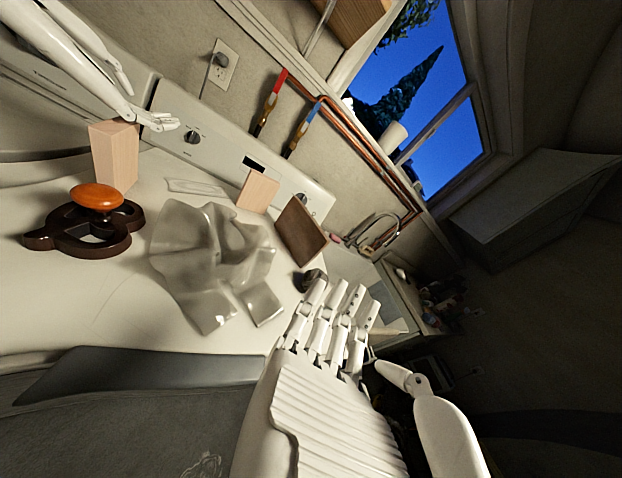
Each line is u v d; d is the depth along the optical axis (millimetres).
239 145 470
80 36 154
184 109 381
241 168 502
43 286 127
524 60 557
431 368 1416
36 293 123
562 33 532
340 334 126
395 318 844
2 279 118
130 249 200
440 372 1351
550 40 538
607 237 997
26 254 132
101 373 119
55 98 282
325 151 656
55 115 259
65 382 106
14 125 210
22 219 144
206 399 687
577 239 1094
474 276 1605
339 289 139
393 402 1045
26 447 395
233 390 709
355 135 619
